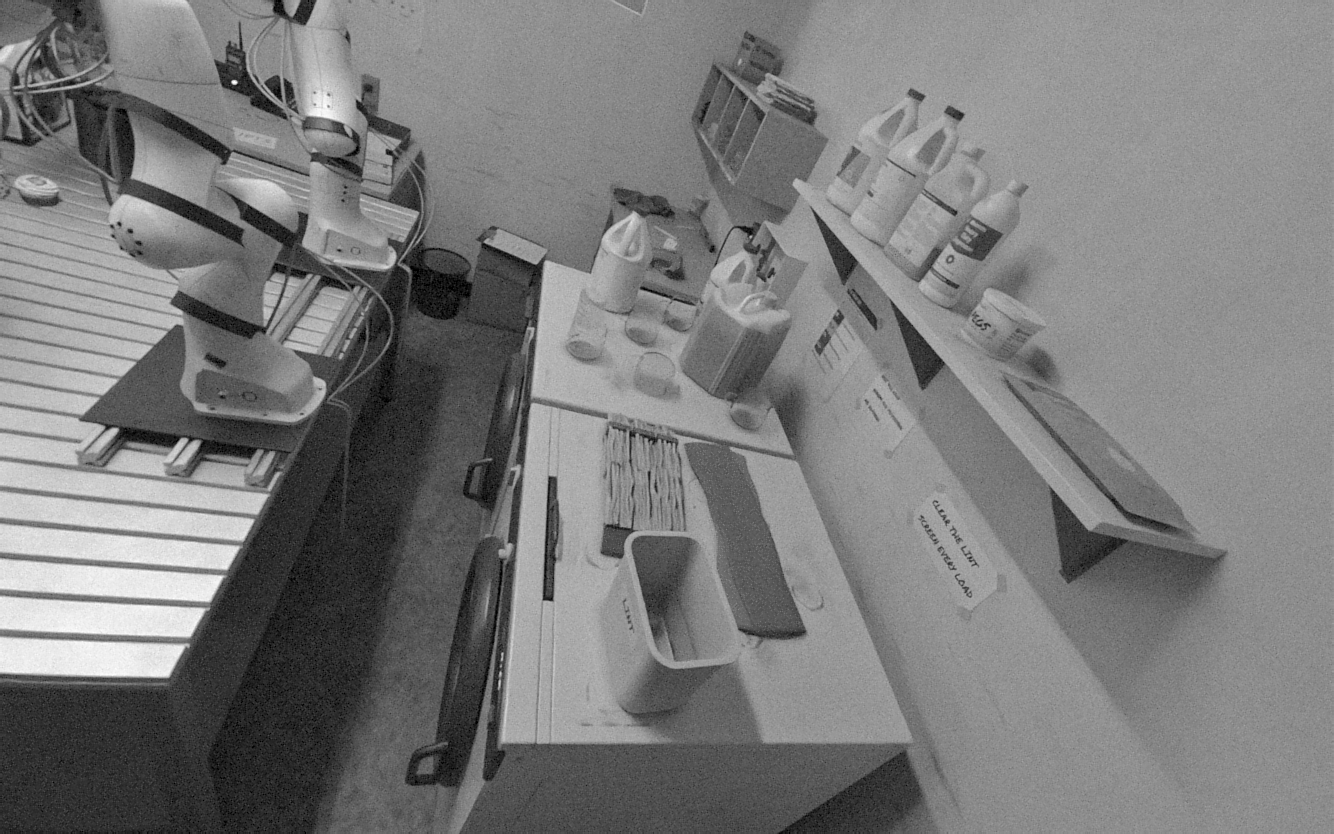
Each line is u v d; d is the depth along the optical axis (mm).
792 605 1061
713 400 1521
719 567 1062
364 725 1491
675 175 2924
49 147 1408
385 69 2442
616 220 2506
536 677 781
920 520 1211
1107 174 989
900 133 1312
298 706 1464
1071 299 1000
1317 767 629
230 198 852
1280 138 777
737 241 2498
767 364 1587
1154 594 798
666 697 776
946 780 1032
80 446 874
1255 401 742
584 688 797
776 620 1013
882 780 1163
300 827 1300
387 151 2296
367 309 1441
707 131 2534
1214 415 778
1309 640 655
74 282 1136
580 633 857
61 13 679
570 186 2880
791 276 1903
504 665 803
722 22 2516
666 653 887
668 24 2490
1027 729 919
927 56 1523
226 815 1267
